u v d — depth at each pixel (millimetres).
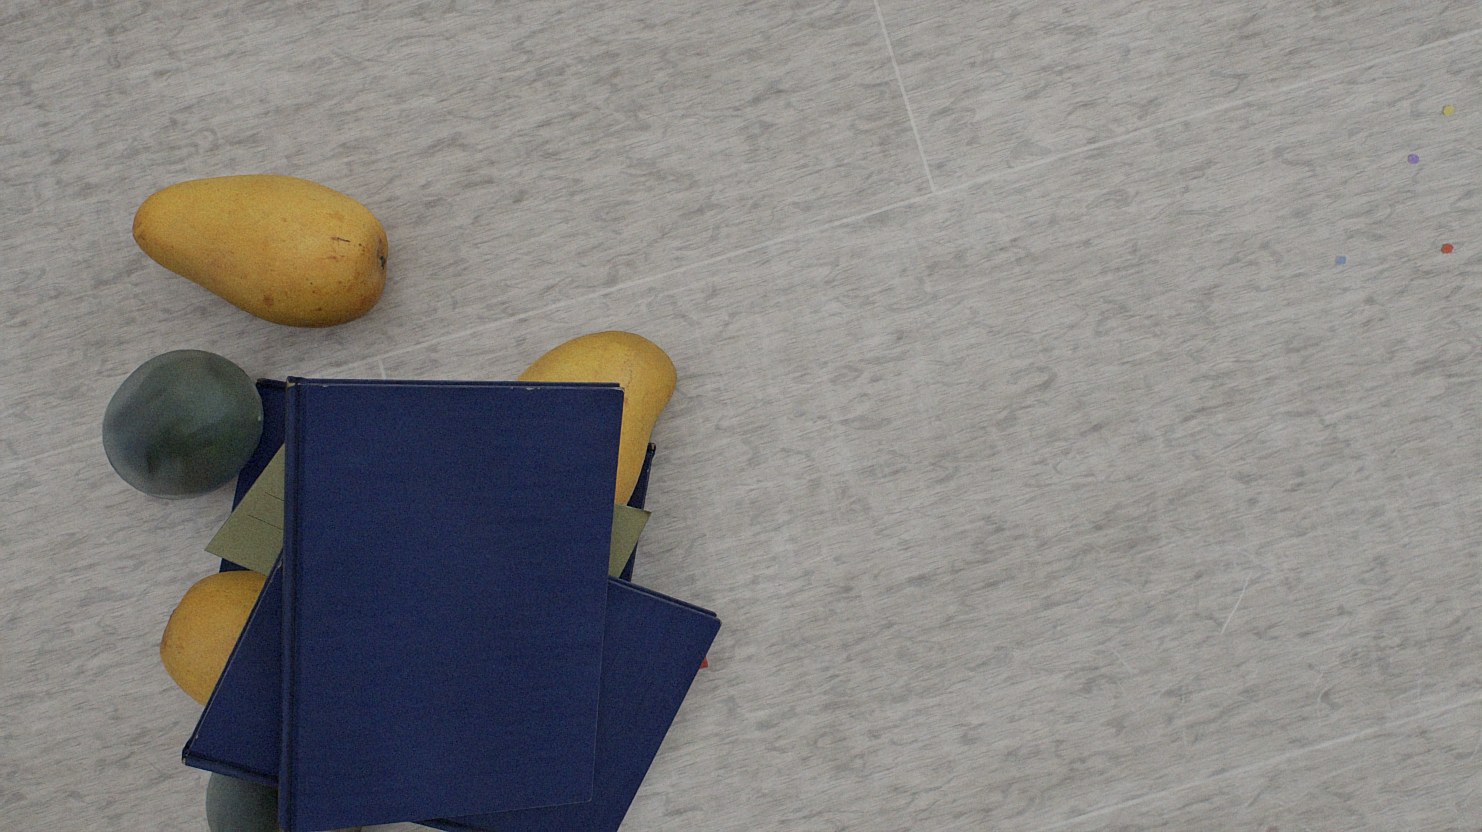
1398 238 646
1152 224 646
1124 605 632
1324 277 644
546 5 655
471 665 553
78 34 654
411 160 649
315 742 538
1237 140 649
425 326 643
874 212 647
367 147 649
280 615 530
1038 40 653
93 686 629
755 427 639
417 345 642
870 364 641
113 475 637
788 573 633
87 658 630
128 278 644
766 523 635
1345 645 631
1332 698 629
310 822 547
